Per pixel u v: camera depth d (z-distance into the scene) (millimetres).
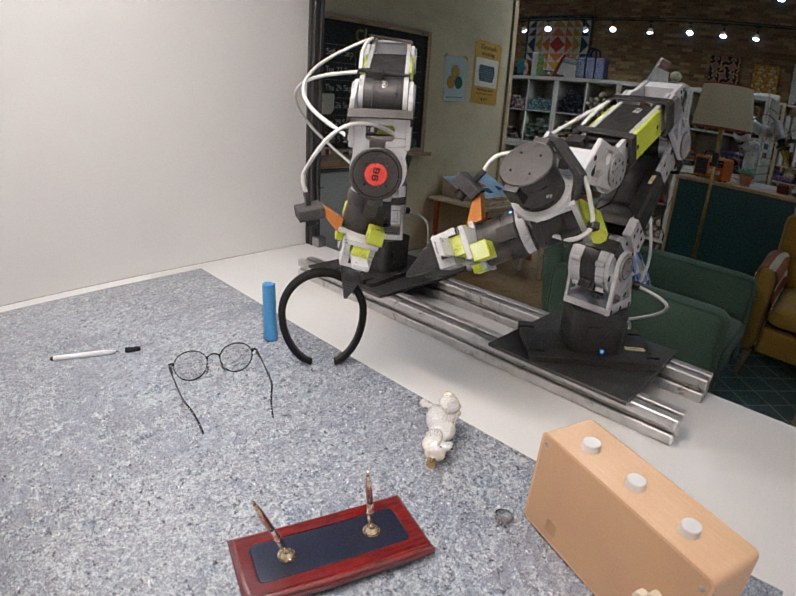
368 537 447
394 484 541
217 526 464
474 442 618
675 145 693
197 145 1105
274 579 396
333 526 457
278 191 1300
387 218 999
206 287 1053
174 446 570
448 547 462
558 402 716
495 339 794
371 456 583
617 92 4793
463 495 530
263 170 1249
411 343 869
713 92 2476
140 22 922
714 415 695
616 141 601
